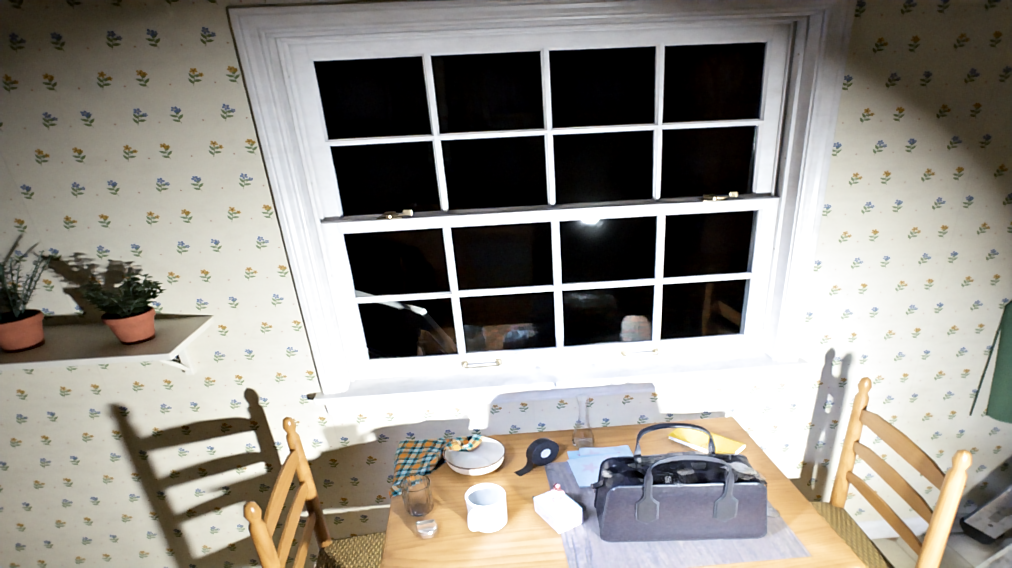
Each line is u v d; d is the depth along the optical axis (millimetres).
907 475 1885
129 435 1613
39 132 1266
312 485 1482
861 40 1301
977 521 1915
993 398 1751
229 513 1757
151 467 1665
